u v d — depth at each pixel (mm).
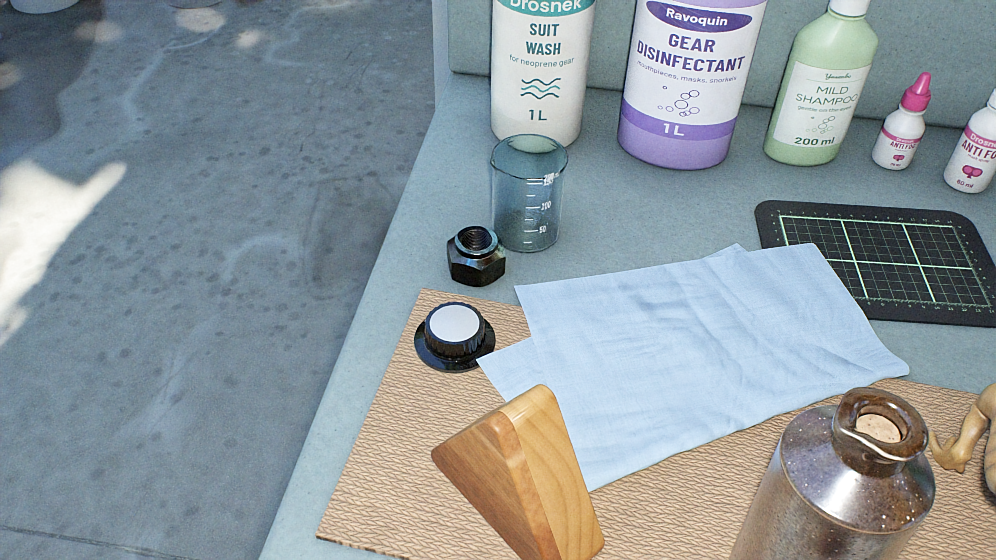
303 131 2227
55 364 1659
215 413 1585
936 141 798
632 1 775
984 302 645
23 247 1891
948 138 802
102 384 1627
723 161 768
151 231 1938
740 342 606
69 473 1488
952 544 500
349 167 2123
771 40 778
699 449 543
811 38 687
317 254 1896
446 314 593
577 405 563
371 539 494
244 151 2160
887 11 742
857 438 366
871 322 631
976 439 510
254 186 2061
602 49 813
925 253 683
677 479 527
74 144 2165
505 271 661
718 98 702
